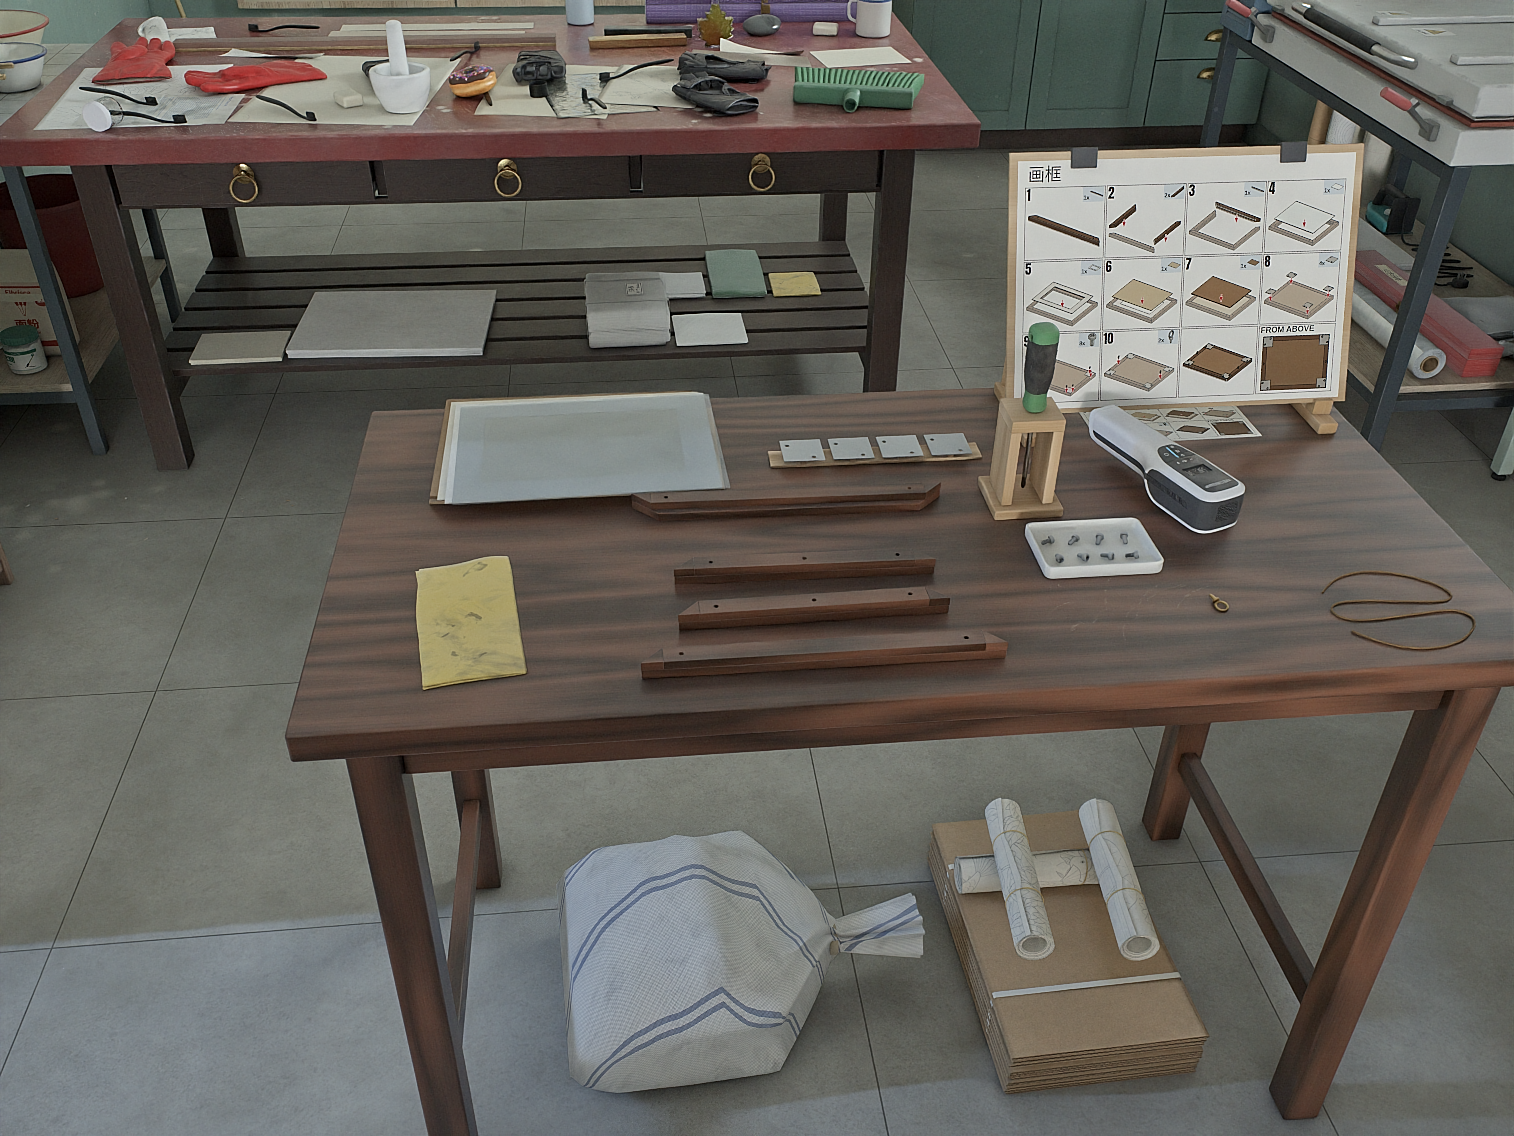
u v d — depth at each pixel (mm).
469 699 1260
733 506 1522
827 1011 1953
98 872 2155
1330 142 4234
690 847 1908
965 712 1288
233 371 3139
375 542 1473
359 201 2867
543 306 3438
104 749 2388
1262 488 1589
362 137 2709
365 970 2003
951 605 1391
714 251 3717
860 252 4336
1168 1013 1849
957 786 2336
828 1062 1884
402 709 1247
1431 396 3210
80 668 2571
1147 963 1918
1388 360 3138
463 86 2882
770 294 3518
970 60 4948
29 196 2884
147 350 2993
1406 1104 1845
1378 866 1549
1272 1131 1808
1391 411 3199
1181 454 1538
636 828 2245
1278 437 1690
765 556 1425
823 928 1899
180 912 2090
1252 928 2089
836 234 3838
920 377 3615
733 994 1772
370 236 4394
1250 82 5100
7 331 3127
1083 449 1660
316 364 3152
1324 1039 1720
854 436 1680
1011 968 1907
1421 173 4177
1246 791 2336
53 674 2556
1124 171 1614
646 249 3761
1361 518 1537
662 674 1286
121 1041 1901
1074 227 1622
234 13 5074
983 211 4654
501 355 3204
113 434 3307
